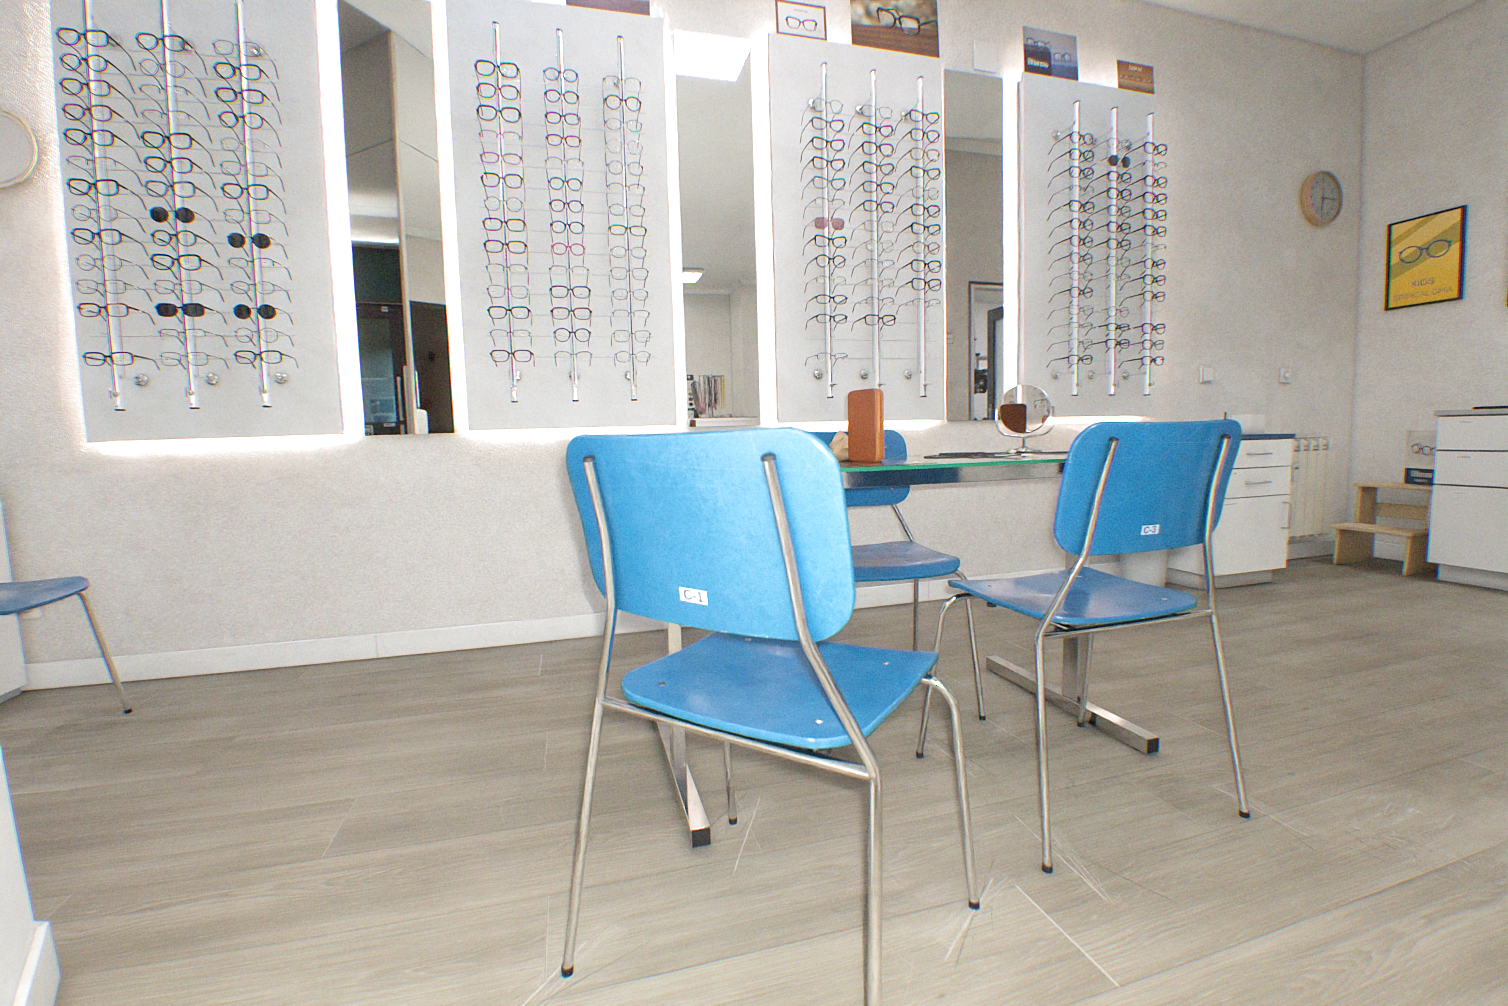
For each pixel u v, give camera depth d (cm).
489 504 254.1
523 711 194.8
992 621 273.0
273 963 98.8
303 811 142.0
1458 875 108.3
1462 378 327.9
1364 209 366.2
